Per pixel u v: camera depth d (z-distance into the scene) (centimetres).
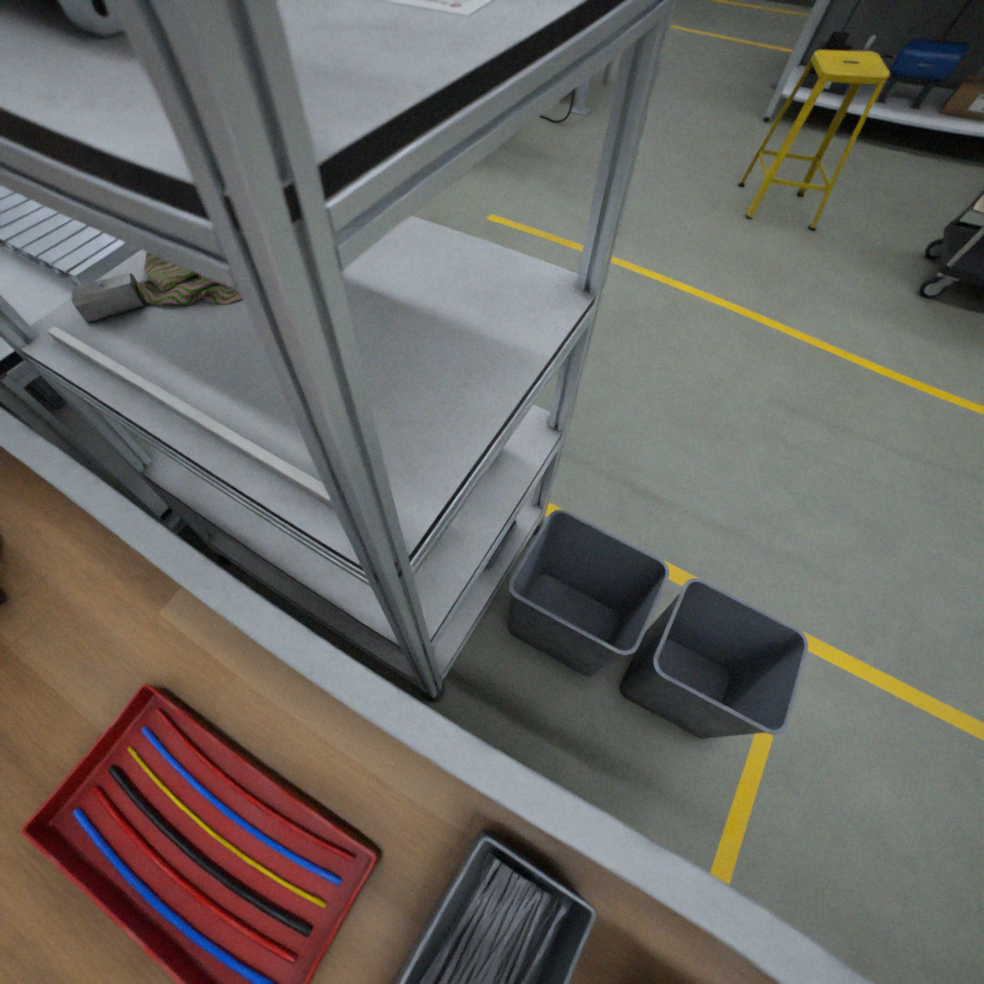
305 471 65.3
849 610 148.6
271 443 67.4
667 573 116.4
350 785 47.2
